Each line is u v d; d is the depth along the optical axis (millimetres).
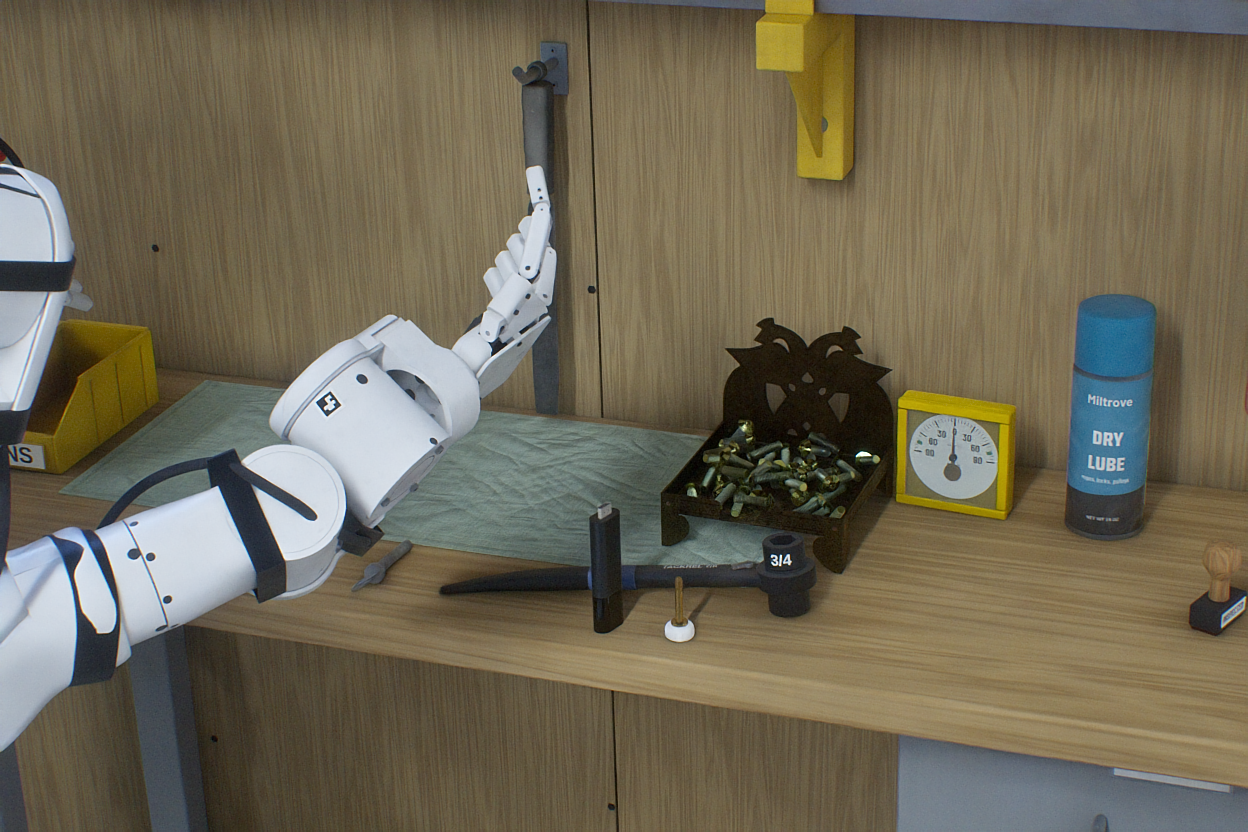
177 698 2418
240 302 2265
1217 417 1969
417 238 2168
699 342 2110
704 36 1989
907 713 1685
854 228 2013
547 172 2030
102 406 2142
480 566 1893
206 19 2151
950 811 1767
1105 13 1735
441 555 1914
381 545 1935
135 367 2192
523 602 1833
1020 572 1855
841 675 1710
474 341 1523
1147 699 1665
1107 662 1717
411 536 1947
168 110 2205
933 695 1680
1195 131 1878
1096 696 1671
